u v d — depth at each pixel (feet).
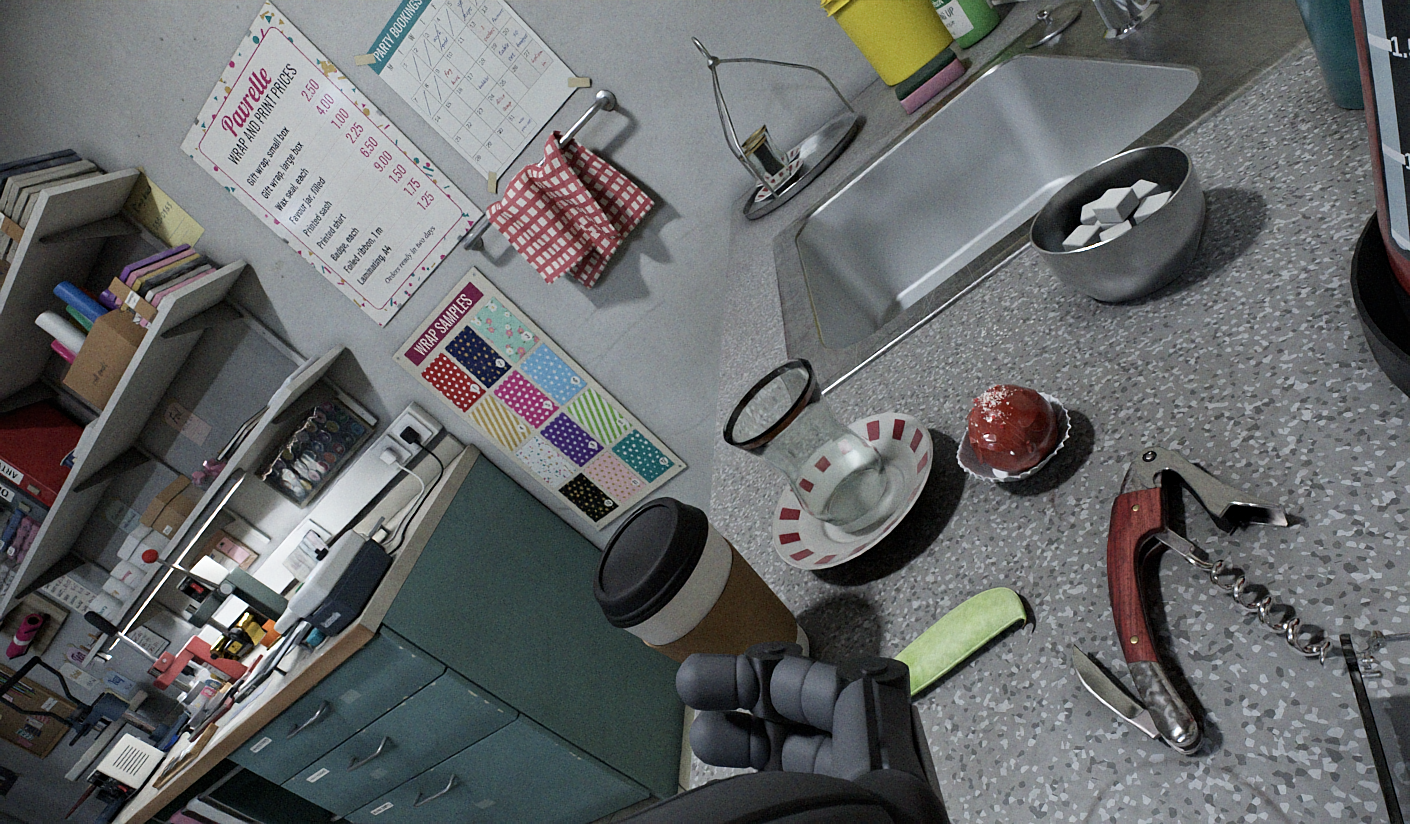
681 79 4.131
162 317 4.234
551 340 5.124
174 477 6.003
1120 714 0.637
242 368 5.373
